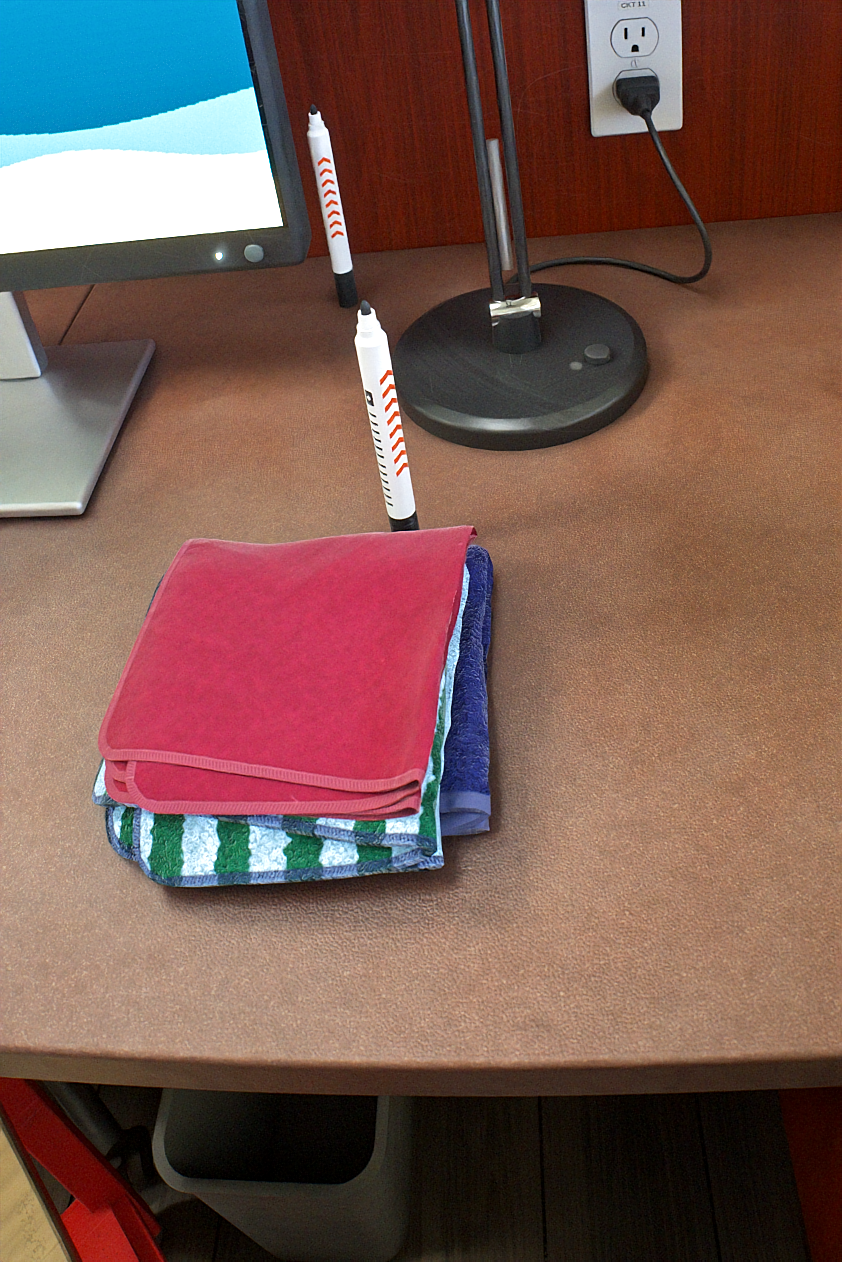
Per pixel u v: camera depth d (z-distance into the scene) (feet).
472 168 2.653
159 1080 1.159
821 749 1.367
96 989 1.202
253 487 2.022
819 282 2.374
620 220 2.707
